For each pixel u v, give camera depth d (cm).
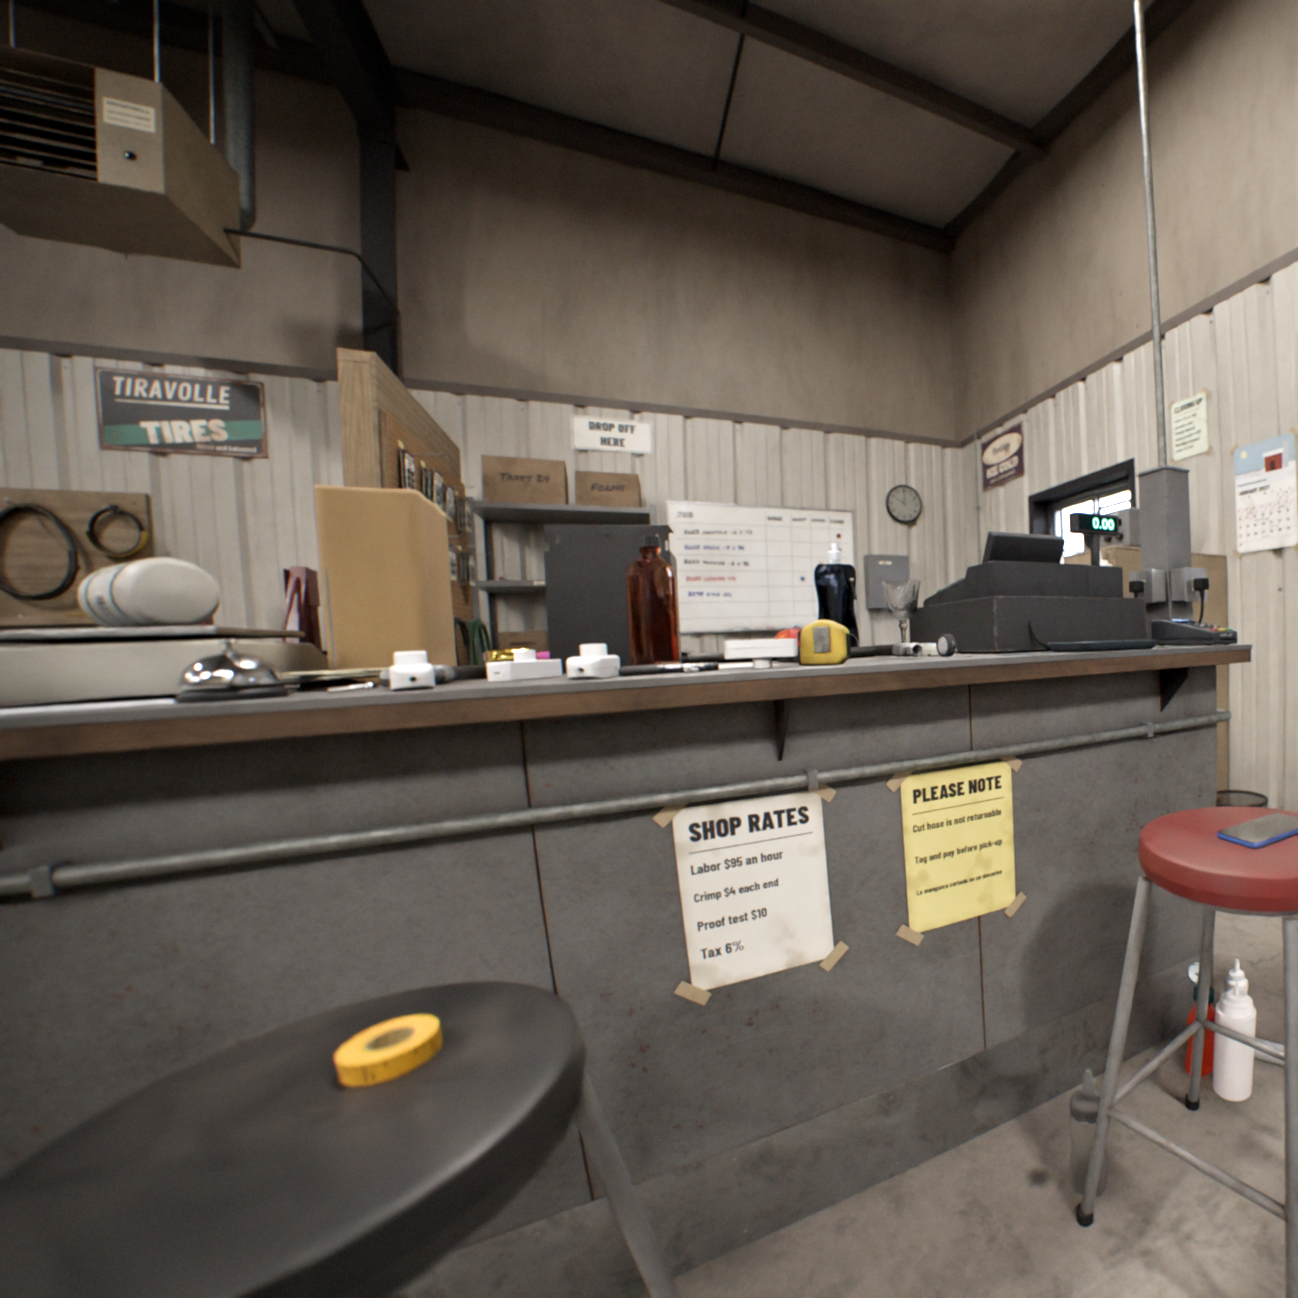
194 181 195.3
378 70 273.0
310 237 283.2
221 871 57.5
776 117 344.1
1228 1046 119.0
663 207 375.6
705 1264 87.0
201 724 51.0
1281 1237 89.0
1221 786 274.5
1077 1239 91.2
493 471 286.9
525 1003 48.5
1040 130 357.5
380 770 64.9
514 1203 72.7
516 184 331.6
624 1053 79.9
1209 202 270.1
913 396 479.3
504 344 335.4
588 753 76.9
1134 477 314.8
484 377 331.9
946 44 299.1
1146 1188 100.2
